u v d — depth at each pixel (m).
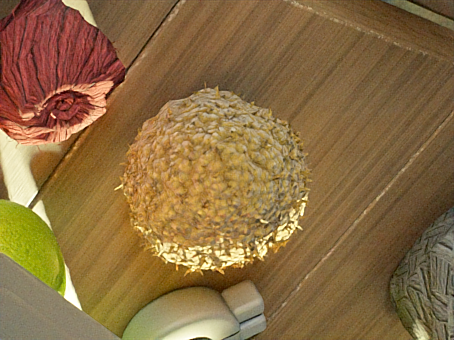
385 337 0.733
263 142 0.477
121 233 0.560
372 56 0.549
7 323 0.087
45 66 0.421
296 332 0.685
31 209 0.499
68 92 0.431
